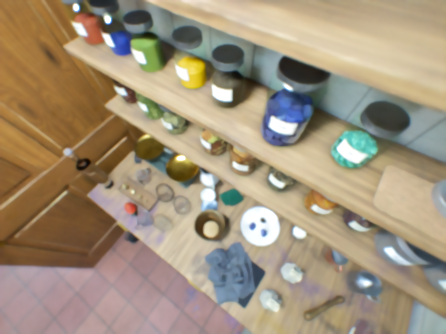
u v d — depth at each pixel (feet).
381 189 1.500
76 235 4.635
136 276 5.744
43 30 2.451
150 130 2.956
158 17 2.198
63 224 4.163
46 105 2.851
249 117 1.848
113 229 5.716
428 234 1.354
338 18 0.915
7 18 2.183
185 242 3.456
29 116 2.756
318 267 3.246
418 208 1.432
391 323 2.916
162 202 3.789
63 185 3.688
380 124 1.213
